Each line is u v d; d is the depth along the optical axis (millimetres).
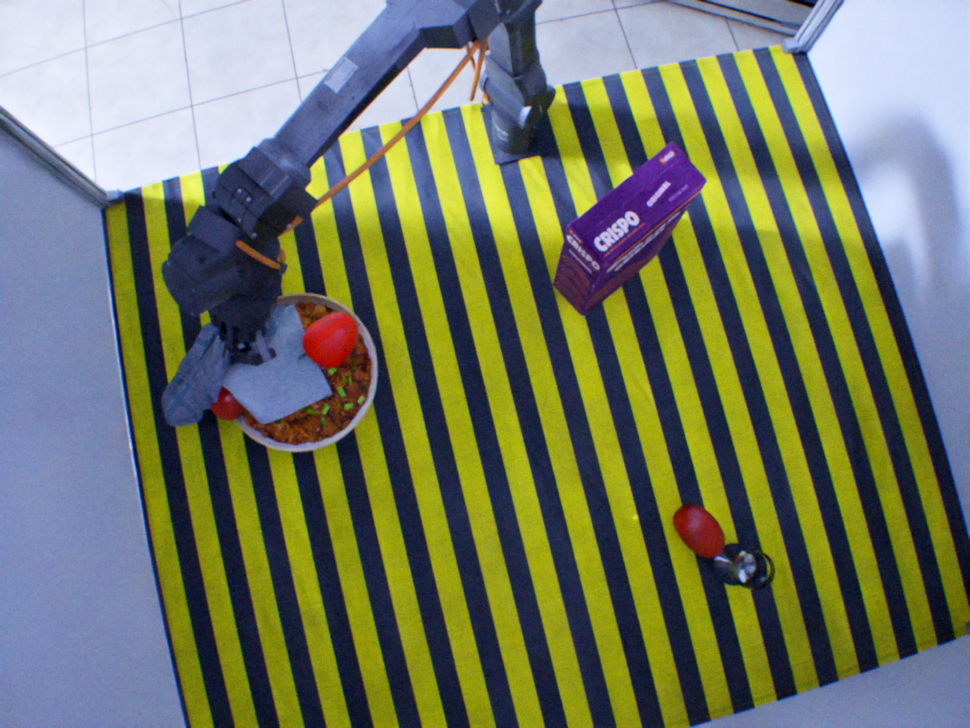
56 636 651
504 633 874
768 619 871
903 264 910
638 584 882
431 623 878
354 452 915
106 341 916
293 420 867
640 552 889
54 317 795
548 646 871
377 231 966
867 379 921
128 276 961
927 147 802
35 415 713
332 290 952
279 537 898
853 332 933
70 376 804
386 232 965
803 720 771
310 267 958
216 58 1988
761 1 1854
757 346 931
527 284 950
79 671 671
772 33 1978
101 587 759
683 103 993
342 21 2001
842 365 925
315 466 913
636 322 939
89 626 714
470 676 866
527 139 942
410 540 896
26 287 747
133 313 952
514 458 911
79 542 739
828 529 889
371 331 942
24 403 698
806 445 908
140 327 948
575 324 940
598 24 1987
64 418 770
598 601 879
